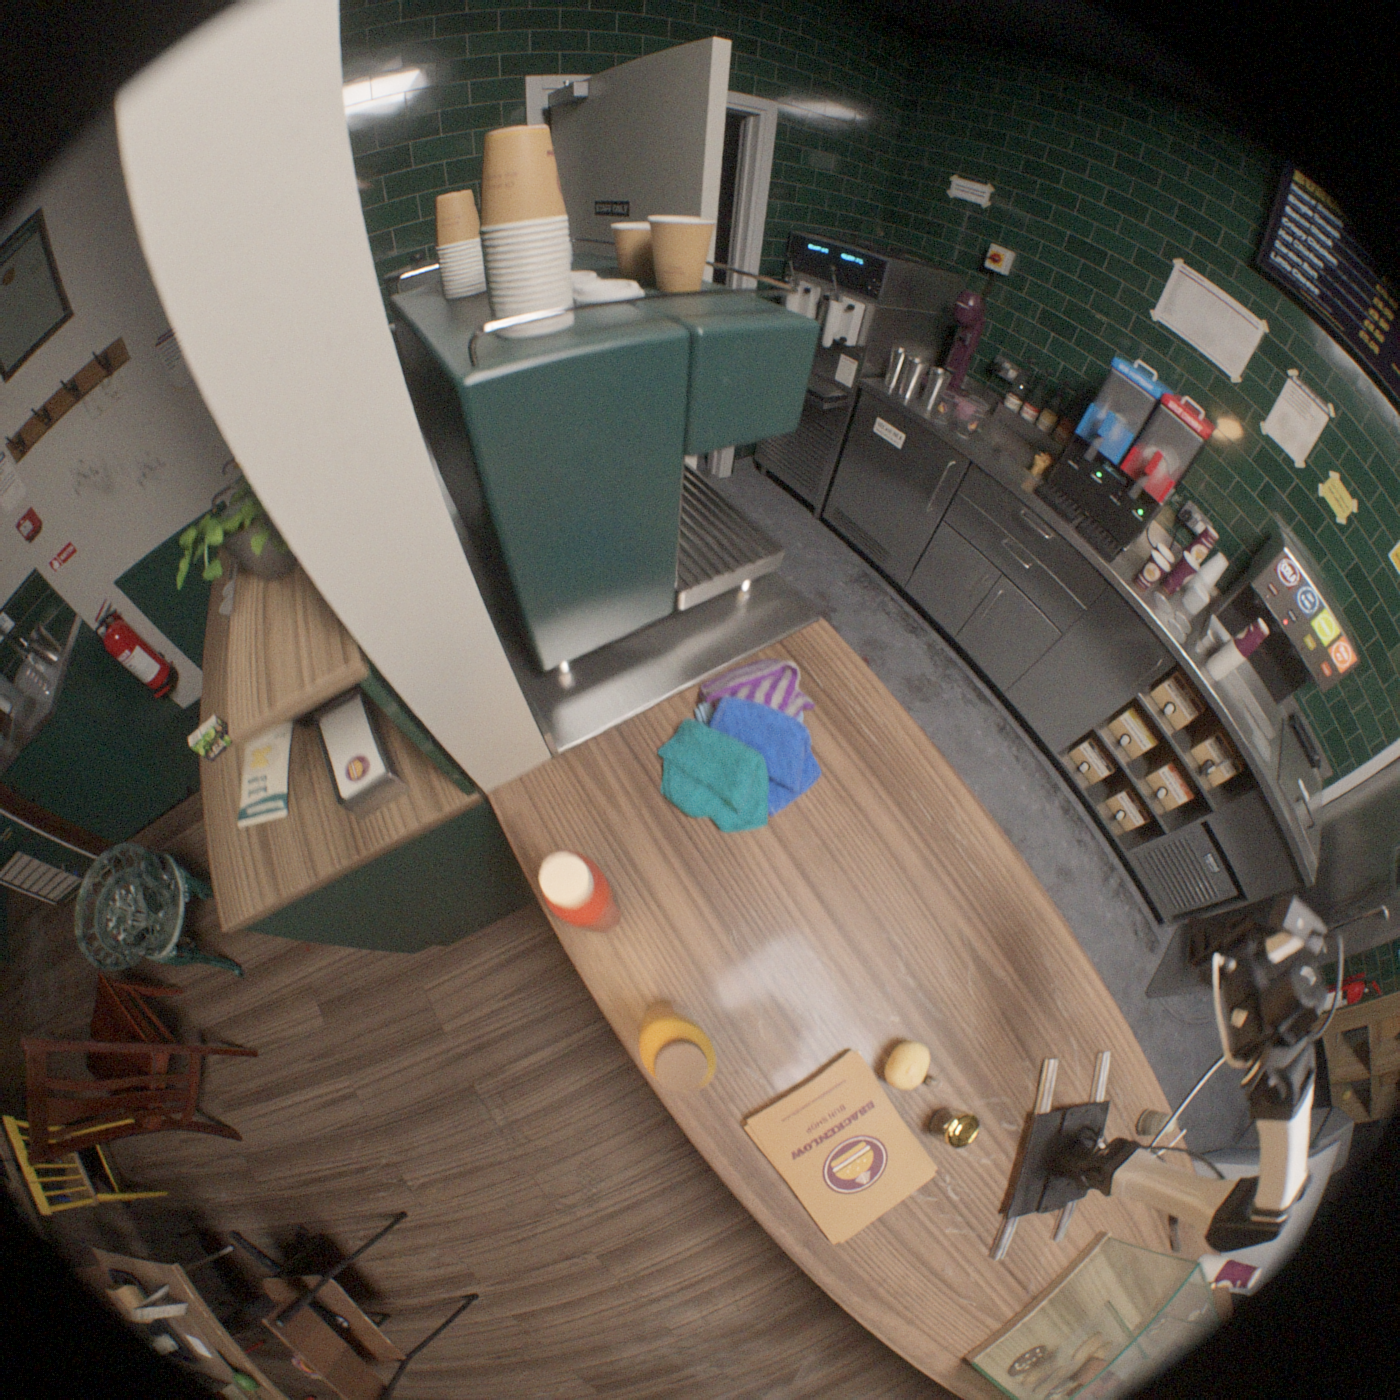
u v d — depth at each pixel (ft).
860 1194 1.320
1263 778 2.560
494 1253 2.625
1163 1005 3.795
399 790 2.223
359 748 2.155
